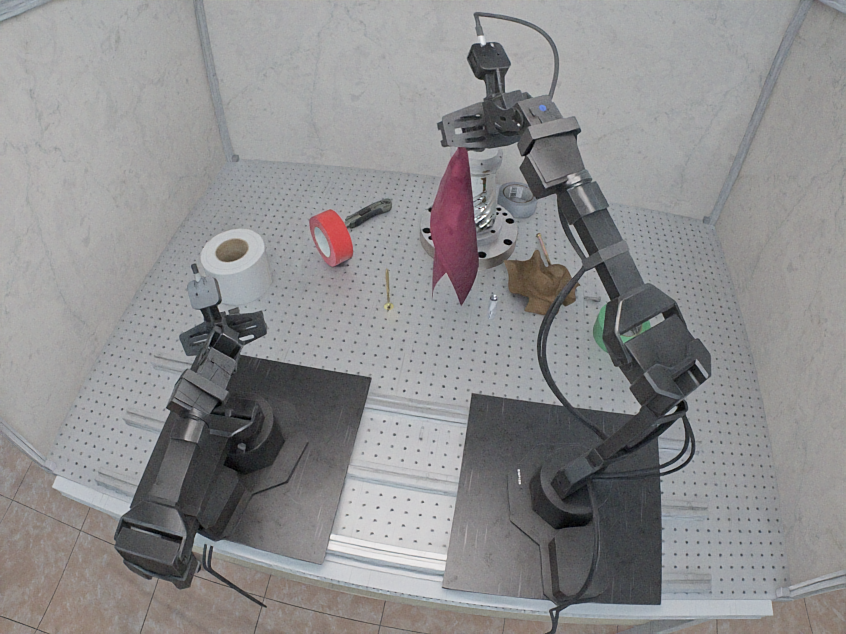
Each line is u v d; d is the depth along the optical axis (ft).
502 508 2.828
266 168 5.093
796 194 3.158
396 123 4.632
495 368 3.588
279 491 2.864
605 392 3.466
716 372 3.569
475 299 3.991
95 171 3.199
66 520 5.440
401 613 5.079
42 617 4.637
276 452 2.957
